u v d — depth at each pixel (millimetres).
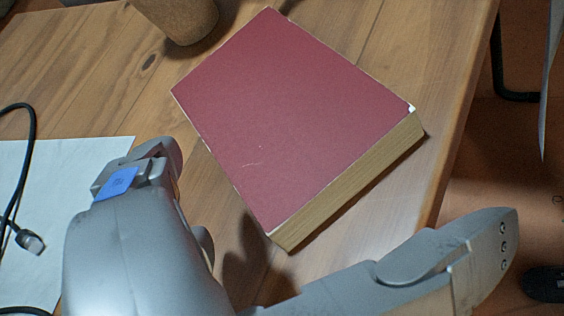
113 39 505
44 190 400
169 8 375
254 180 254
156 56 437
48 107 489
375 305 102
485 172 997
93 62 497
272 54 310
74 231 116
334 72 271
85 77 486
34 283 335
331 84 267
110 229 112
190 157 331
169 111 376
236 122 289
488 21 278
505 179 967
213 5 411
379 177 248
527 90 1055
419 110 259
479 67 274
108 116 418
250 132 277
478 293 122
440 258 112
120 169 169
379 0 328
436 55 275
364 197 245
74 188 379
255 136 273
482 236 120
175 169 204
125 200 126
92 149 399
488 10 278
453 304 106
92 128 420
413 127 239
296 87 280
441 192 239
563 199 890
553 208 890
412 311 102
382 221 233
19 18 720
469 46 267
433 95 260
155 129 371
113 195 139
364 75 259
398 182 240
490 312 844
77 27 577
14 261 363
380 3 325
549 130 979
